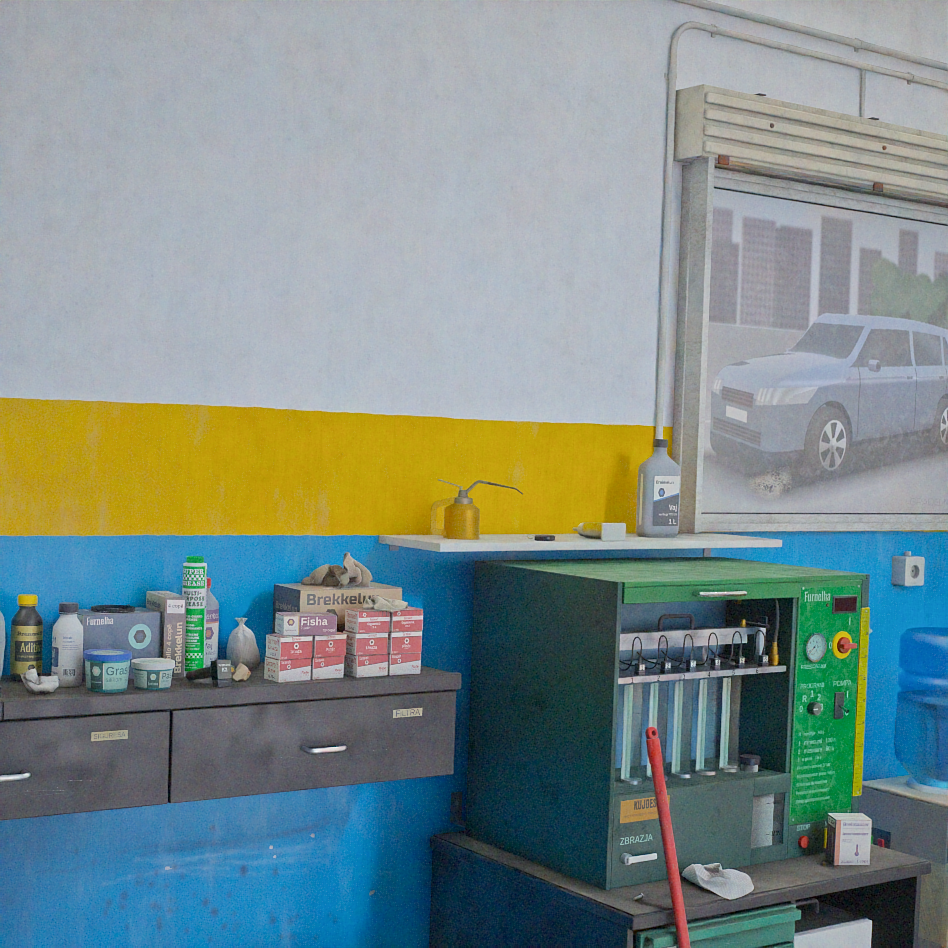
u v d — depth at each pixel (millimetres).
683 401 4112
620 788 3344
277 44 3464
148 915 3379
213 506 3426
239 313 3442
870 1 4490
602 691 3288
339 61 3551
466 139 3748
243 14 3416
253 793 3148
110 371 3284
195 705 3071
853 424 4490
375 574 3659
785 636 3559
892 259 4553
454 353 3754
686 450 4085
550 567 3549
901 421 4602
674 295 4125
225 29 3394
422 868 3764
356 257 3597
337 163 3560
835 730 3628
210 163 3389
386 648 3364
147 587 3349
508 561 3676
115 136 3268
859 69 4475
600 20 3955
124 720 2991
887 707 4647
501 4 3788
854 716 3662
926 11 4623
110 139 3263
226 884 3479
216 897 3467
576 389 3960
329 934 3629
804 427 4382
